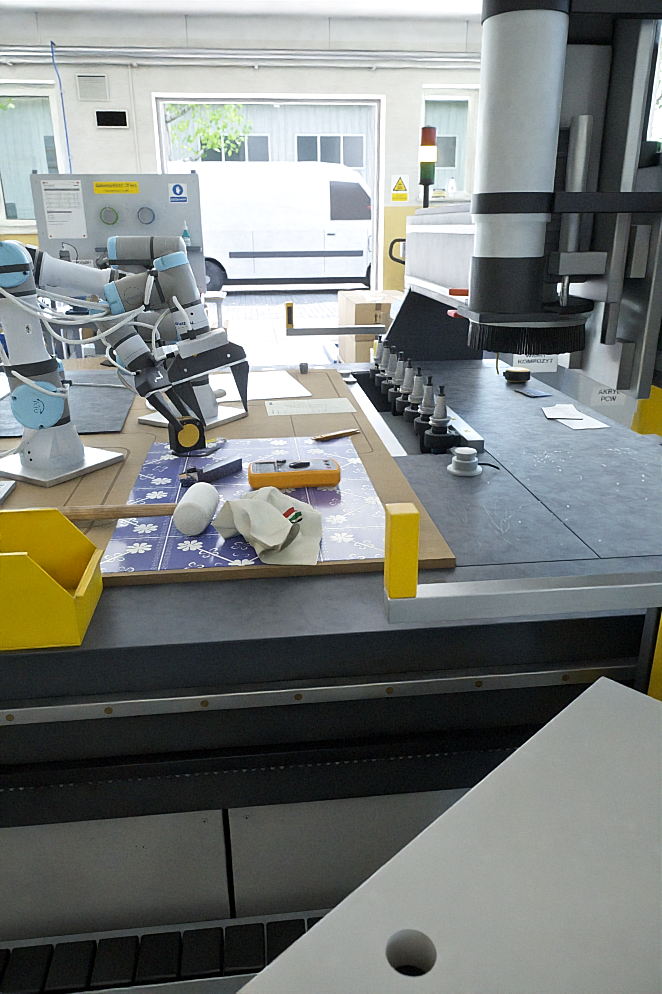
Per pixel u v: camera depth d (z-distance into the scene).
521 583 0.782
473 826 0.595
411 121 7.713
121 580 1.042
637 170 1.029
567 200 0.924
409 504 0.742
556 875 0.550
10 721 0.907
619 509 1.303
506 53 0.864
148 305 1.308
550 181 0.922
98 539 1.162
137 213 4.018
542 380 4.135
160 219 4.041
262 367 2.639
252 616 0.957
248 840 1.062
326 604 0.985
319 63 7.335
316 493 1.350
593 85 0.977
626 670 0.981
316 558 1.083
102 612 0.970
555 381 4.146
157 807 1.005
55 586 0.861
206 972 0.996
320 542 1.141
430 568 1.089
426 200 2.641
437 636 0.956
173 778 0.991
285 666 0.947
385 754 0.990
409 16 7.121
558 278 1.063
